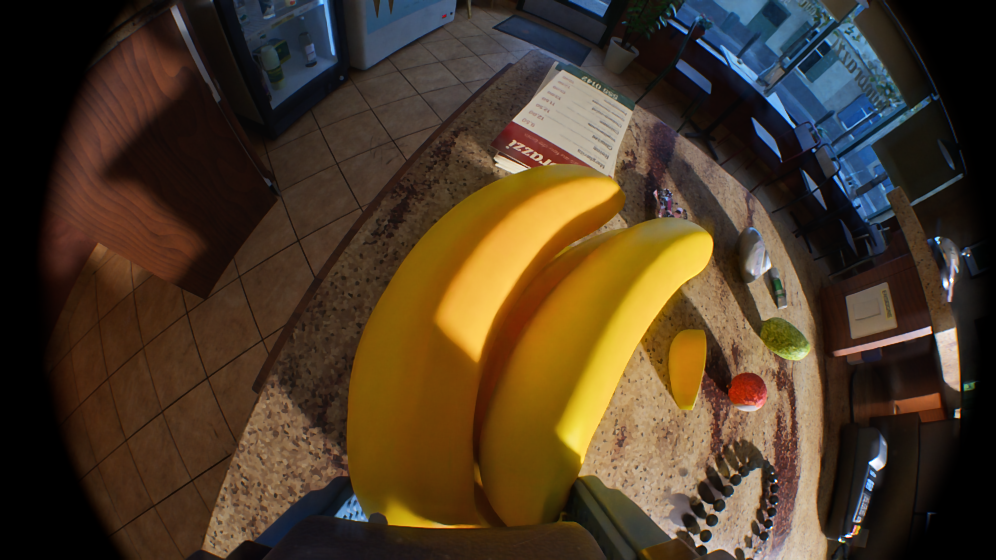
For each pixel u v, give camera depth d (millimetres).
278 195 1038
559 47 2080
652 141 308
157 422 590
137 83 265
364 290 168
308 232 1038
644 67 2287
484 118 243
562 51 2059
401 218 190
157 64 289
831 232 2530
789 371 255
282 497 112
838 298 302
